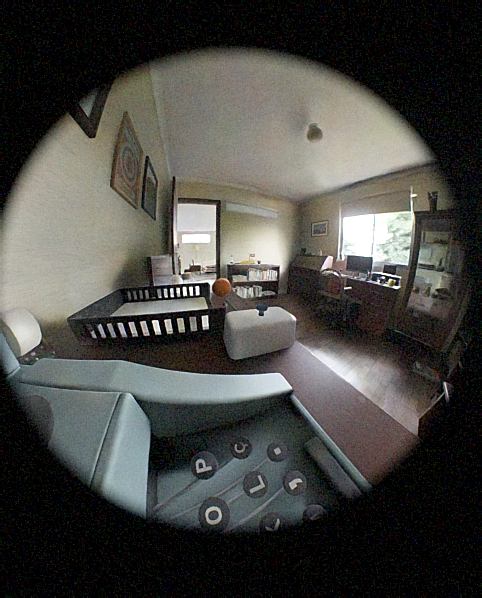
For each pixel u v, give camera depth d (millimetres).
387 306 1064
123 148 376
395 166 722
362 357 944
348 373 814
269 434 72
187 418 64
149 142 667
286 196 2644
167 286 431
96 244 370
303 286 2751
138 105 324
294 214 2933
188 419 64
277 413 90
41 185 101
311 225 2751
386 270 1328
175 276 1376
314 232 2718
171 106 571
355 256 1755
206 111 686
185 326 231
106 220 416
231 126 893
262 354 203
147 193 878
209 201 2234
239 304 434
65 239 216
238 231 2601
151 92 364
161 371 73
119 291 367
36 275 135
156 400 53
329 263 2344
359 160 950
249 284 2977
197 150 1268
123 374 56
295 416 84
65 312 221
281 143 1089
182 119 745
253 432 75
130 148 436
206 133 983
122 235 583
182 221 4716
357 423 70
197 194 2137
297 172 1652
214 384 81
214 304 431
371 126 450
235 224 2541
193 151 1279
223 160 1526
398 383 532
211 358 193
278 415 88
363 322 1384
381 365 770
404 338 1005
